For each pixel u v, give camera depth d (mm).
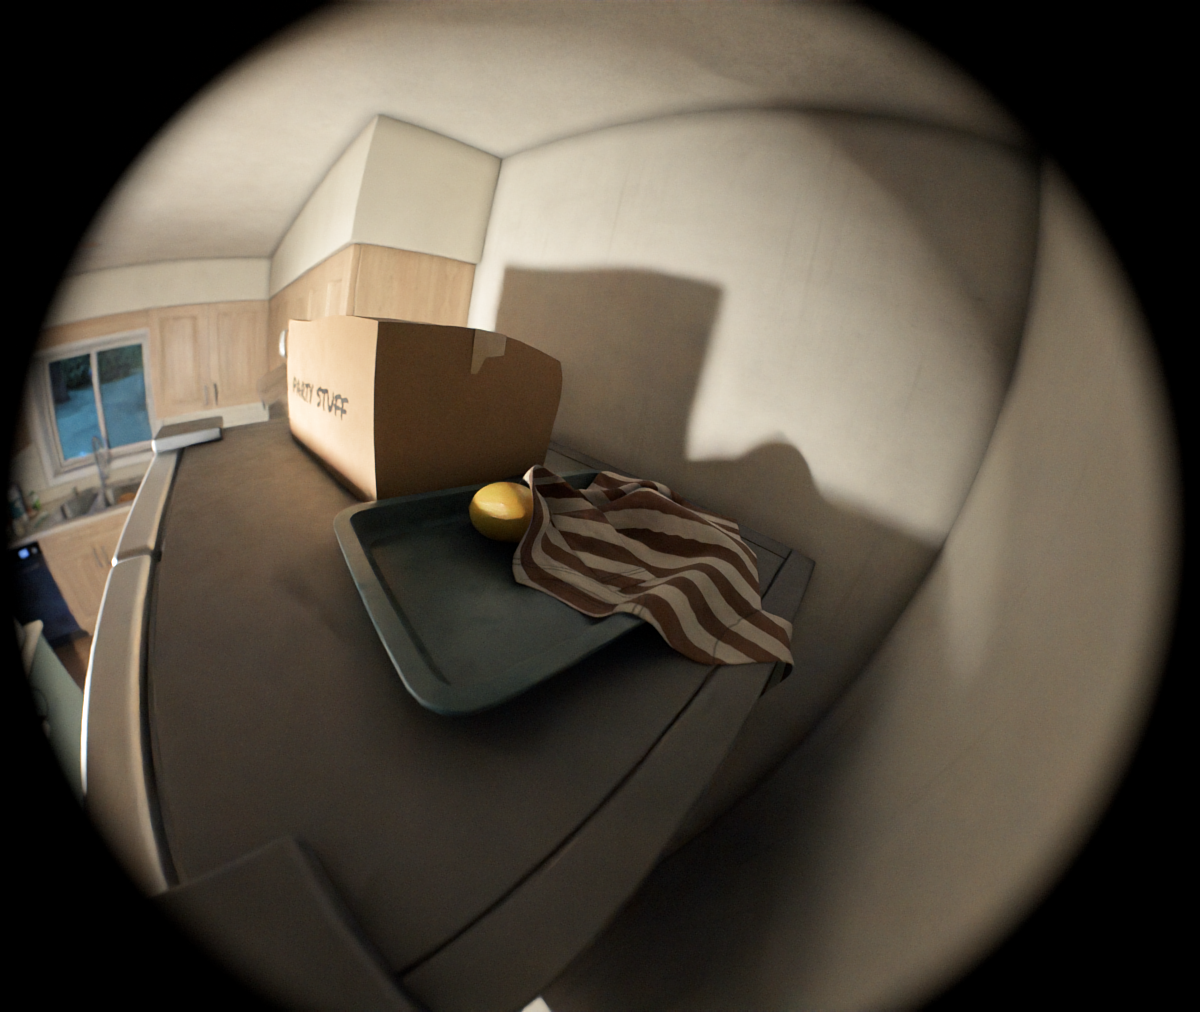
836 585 492
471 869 114
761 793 574
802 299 421
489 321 827
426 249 675
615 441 687
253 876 63
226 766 108
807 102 280
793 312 435
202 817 80
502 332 807
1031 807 71
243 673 157
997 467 274
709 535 369
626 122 464
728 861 443
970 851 90
